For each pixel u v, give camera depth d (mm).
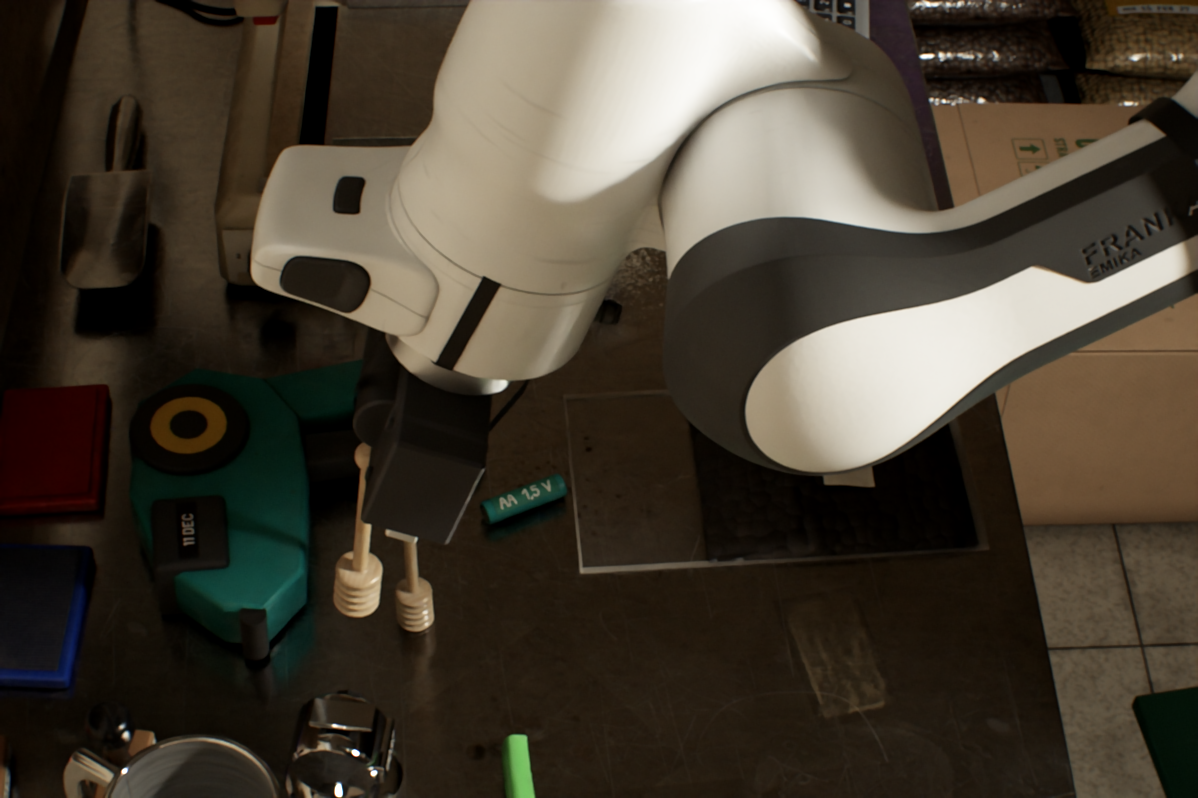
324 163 785
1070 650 2211
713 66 702
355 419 809
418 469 782
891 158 703
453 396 800
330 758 1052
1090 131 2351
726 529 1207
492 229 731
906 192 694
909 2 2432
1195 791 1236
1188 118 645
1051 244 651
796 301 654
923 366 666
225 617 1130
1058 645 2215
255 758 963
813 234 661
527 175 708
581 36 674
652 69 683
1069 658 2203
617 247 757
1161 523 2332
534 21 679
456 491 790
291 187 773
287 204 765
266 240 753
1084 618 2240
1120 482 2271
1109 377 2138
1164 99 656
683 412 707
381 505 796
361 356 1307
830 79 720
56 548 1186
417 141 762
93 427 1247
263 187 1298
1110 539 2316
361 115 1350
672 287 697
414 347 770
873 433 679
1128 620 2238
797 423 672
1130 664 2198
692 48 685
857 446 683
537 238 731
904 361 663
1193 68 2505
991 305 661
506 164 708
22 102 1447
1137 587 2269
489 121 703
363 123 1345
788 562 1201
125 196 1383
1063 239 651
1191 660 2202
